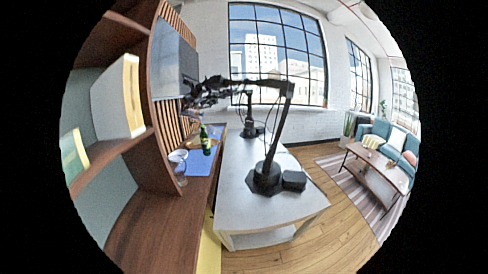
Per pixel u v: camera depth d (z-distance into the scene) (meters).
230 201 0.380
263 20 1.161
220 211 0.334
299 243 0.440
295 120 1.743
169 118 0.772
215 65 1.385
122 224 0.143
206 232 0.311
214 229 0.260
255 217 0.306
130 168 0.337
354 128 1.822
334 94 1.575
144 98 0.242
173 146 0.845
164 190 0.381
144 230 0.182
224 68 1.410
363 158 0.636
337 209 0.591
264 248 0.469
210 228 0.368
